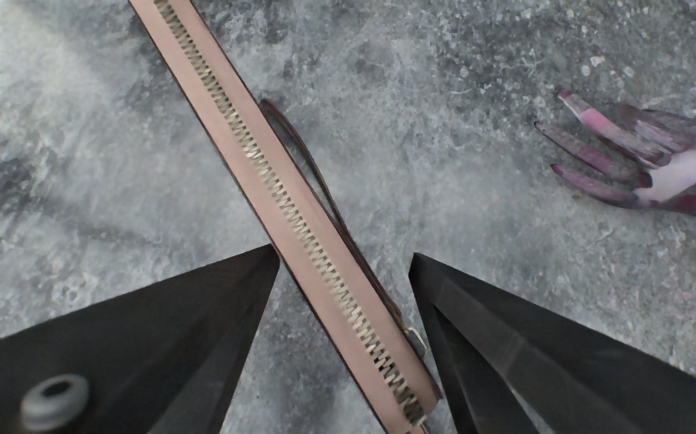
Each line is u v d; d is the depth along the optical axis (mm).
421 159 192
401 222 180
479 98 206
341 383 157
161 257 164
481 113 204
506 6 228
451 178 190
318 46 205
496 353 56
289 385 154
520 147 200
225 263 70
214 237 169
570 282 180
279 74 197
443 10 222
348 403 155
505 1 229
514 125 204
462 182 190
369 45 209
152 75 190
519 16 227
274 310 162
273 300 164
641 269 186
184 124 184
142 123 181
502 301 63
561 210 191
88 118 179
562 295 178
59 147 174
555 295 178
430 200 185
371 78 203
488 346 58
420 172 189
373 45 209
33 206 165
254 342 158
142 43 194
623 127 211
